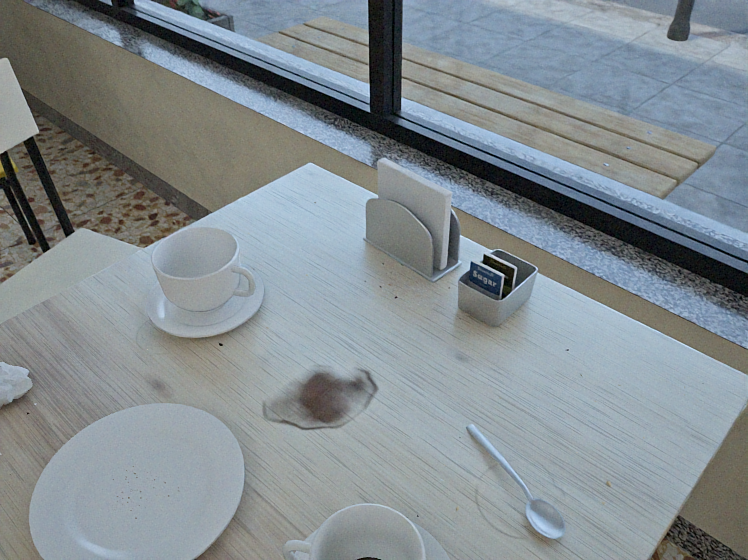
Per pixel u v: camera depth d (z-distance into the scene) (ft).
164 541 1.873
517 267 2.681
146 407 2.214
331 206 3.225
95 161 8.521
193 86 6.105
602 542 1.882
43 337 2.554
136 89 6.971
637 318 3.790
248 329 2.575
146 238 7.208
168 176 7.416
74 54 7.704
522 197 4.399
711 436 2.156
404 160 4.791
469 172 4.639
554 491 2.012
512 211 4.274
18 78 9.547
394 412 2.254
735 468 3.784
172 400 2.306
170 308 2.636
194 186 7.065
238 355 2.469
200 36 6.403
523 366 2.407
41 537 1.858
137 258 2.930
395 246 2.854
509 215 4.240
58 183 8.120
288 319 2.615
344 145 4.975
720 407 2.247
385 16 4.538
